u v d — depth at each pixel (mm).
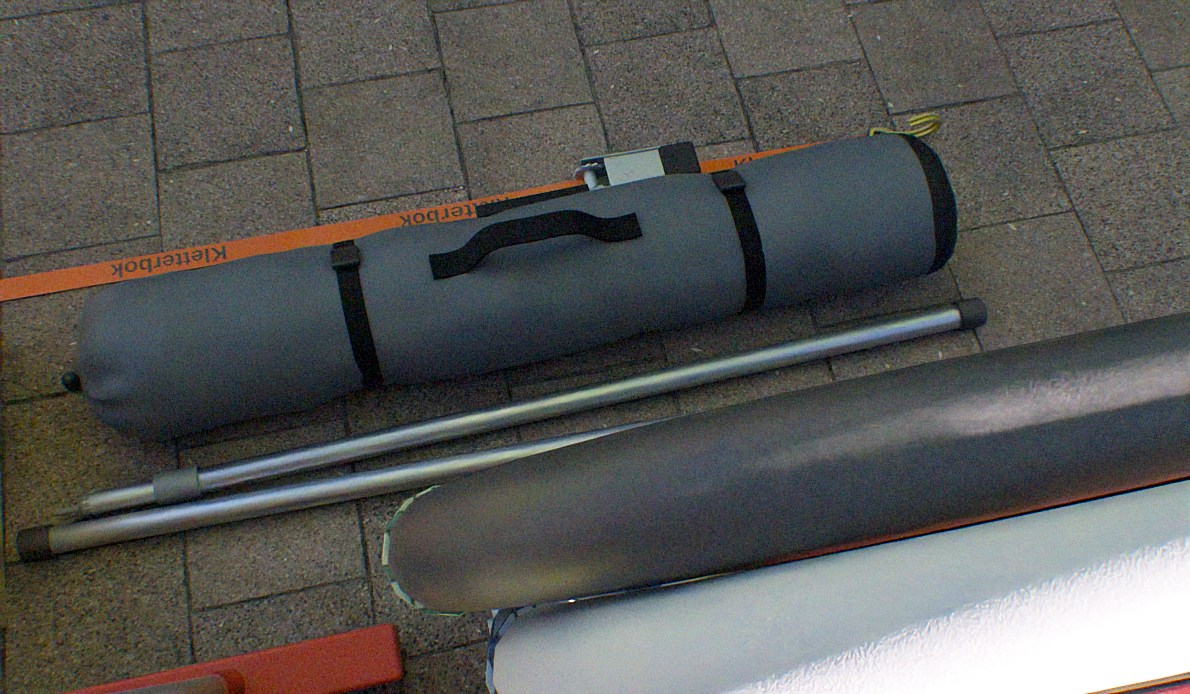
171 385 1038
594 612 165
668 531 151
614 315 1109
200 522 1075
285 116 1299
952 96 1350
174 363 1035
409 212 1250
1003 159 1314
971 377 149
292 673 956
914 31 1389
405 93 1319
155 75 1315
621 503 152
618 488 153
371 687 1040
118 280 1200
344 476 1097
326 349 1061
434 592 185
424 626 1066
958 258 1257
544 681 169
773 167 1153
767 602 143
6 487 1105
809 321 1217
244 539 1093
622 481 153
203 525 1080
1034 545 136
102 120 1288
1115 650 131
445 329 1072
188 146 1277
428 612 213
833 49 1372
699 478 149
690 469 150
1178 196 1303
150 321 1041
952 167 1307
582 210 1115
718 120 1321
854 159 1150
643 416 1163
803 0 1402
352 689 959
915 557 139
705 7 1391
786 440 147
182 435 1082
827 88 1347
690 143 1261
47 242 1219
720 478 148
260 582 1076
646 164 1252
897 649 134
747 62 1359
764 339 1206
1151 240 1277
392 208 1254
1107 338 154
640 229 1101
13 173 1253
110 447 1126
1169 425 148
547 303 1082
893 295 1234
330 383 1075
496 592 170
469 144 1293
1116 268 1259
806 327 1214
